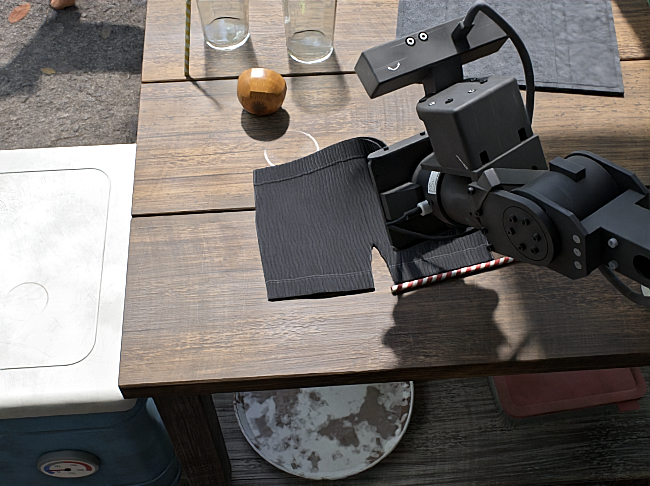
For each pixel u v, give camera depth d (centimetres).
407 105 91.0
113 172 111.3
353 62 94.8
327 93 92.0
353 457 112.4
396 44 60.6
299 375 72.5
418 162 68.7
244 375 72.4
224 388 73.6
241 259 79.3
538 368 74.7
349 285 77.2
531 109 66.2
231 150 87.2
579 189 53.6
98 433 100.5
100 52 224.2
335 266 78.5
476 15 63.1
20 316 98.6
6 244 104.6
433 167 62.3
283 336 74.6
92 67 220.9
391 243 69.9
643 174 85.5
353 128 89.0
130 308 76.2
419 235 65.6
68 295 100.3
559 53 95.0
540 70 93.4
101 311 99.1
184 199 83.5
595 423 115.7
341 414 115.9
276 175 84.6
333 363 73.1
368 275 77.9
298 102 91.2
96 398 93.1
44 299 100.0
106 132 207.6
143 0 236.5
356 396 117.5
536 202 53.3
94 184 110.1
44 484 115.3
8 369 94.7
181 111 90.4
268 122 89.5
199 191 84.1
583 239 51.0
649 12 100.0
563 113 90.4
